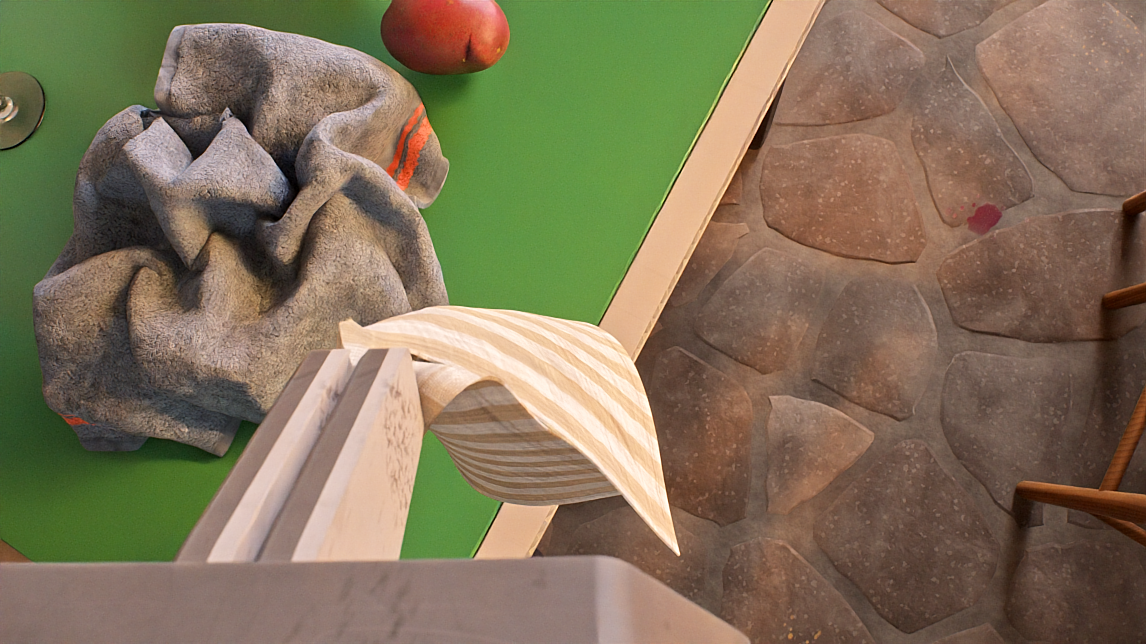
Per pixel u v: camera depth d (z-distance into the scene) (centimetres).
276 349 47.9
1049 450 116.4
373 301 50.7
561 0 56.6
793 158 128.4
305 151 47.1
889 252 124.1
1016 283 120.9
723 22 54.8
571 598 7.3
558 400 21.3
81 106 60.3
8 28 62.4
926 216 124.4
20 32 62.1
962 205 123.8
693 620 7.9
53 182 59.5
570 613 7.2
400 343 15.3
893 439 119.6
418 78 57.0
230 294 48.5
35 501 55.4
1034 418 117.4
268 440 11.5
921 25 129.4
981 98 126.4
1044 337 119.1
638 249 53.6
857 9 131.4
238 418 52.7
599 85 55.2
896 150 126.6
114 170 47.7
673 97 54.4
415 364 14.8
